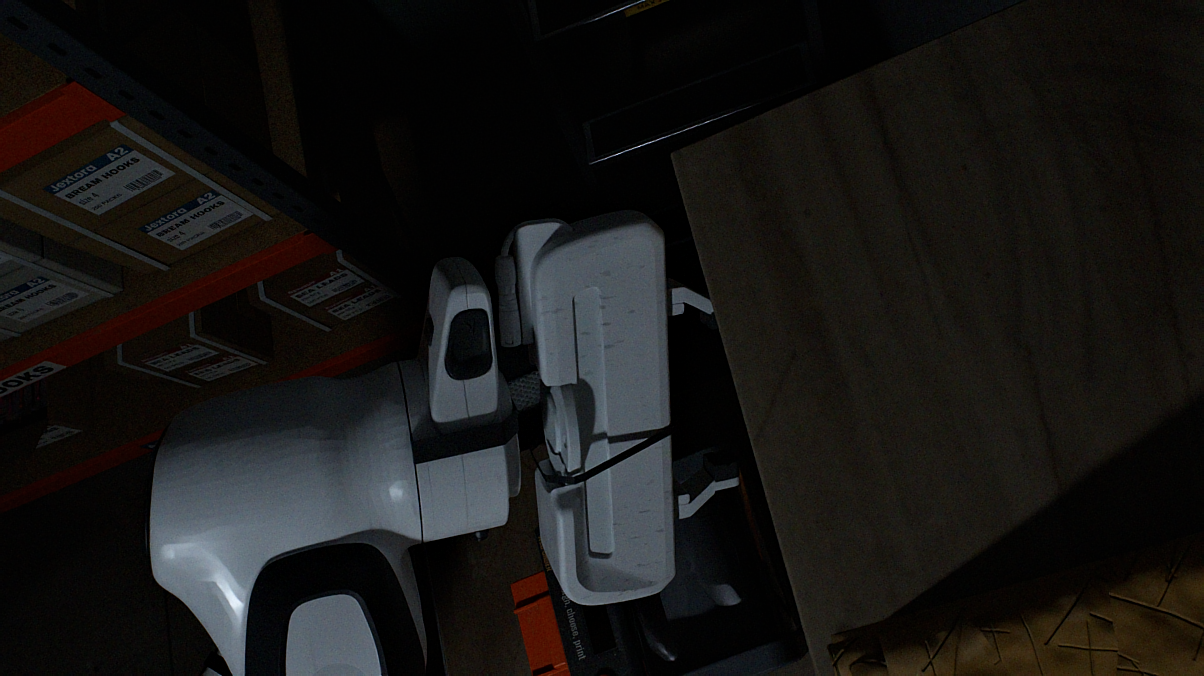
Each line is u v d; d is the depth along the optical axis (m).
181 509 0.426
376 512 0.452
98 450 2.188
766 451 0.427
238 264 1.556
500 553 1.008
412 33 2.053
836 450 0.417
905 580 0.397
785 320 0.436
